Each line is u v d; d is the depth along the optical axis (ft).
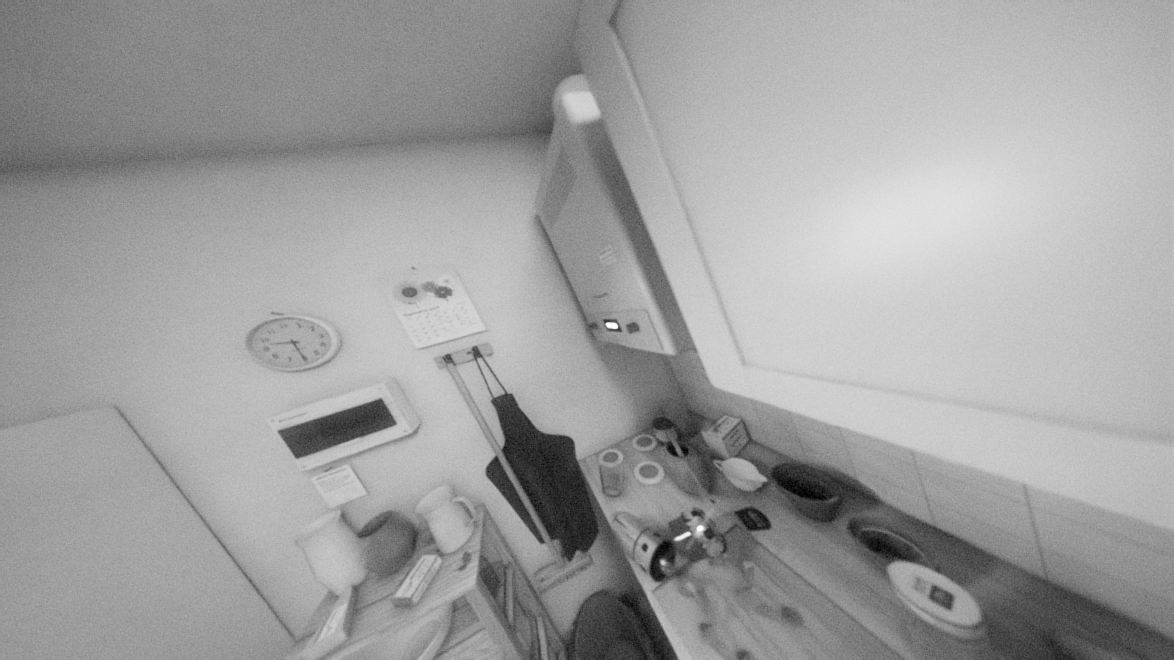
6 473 1.520
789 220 0.688
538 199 2.544
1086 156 0.347
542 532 2.814
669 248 1.115
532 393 2.973
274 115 1.996
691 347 1.658
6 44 1.301
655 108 0.891
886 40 0.440
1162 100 0.300
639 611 3.223
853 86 0.493
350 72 1.845
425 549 2.378
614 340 2.401
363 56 1.769
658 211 1.072
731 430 2.500
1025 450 0.495
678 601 1.511
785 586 1.398
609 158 1.485
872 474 1.719
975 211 0.439
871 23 0.445
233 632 2.032
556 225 2.426
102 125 1.755
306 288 2.377
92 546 1.660
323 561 2.081
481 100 2.360
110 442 1.919
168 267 2.119
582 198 1.735
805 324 0.775
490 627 1.974
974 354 0.511
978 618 0.903
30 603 1.416
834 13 0.474
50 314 1.941
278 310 2.321
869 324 0.638
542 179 2.213
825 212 0.615
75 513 1.660
